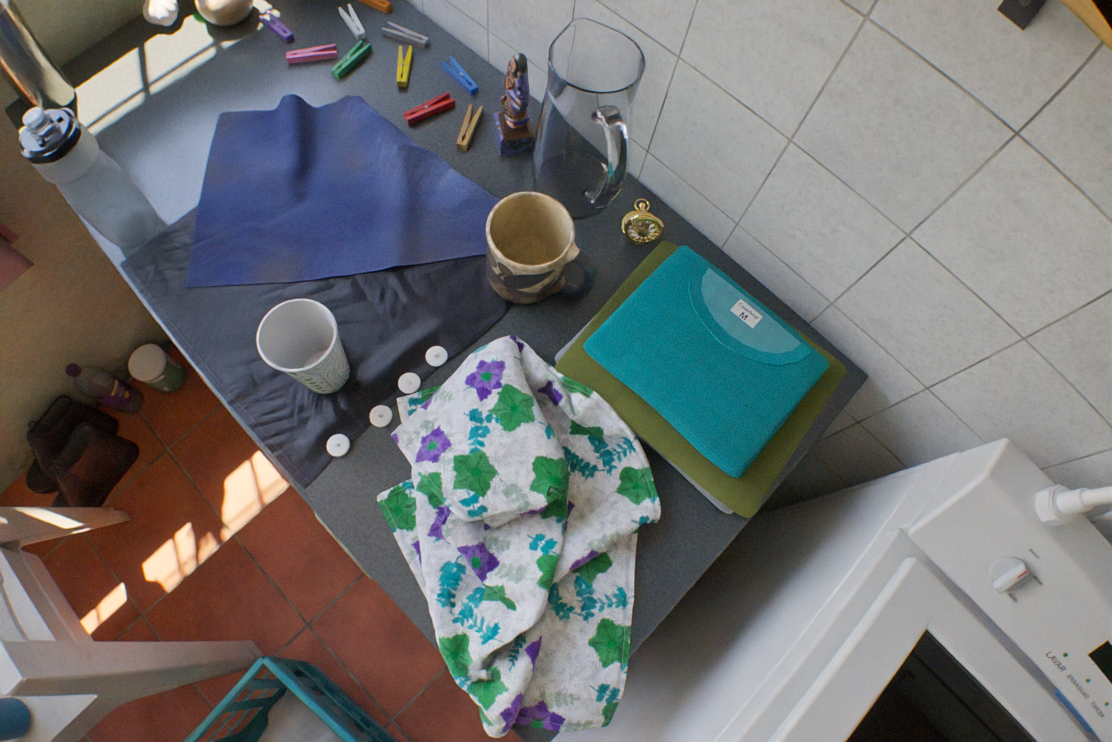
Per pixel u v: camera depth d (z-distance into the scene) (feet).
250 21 2.805
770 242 2.276
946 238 1.683
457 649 1.883
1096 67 1.046
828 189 1.899
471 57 2.773
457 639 1.894
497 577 1.935
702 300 2.138
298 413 2.167
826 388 2.140
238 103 2.625
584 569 2.023
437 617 1.899
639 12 1.947
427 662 4.447
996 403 1.940
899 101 1.506
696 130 2.154
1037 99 1.220
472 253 2.413
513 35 2.520
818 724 1.632
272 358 1.931
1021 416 1.886
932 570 1.857
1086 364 1.565
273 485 4.811
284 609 4.509
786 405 2.036
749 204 2.219
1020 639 1.722
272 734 3.762
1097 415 1.635
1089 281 1.406
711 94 1.983
